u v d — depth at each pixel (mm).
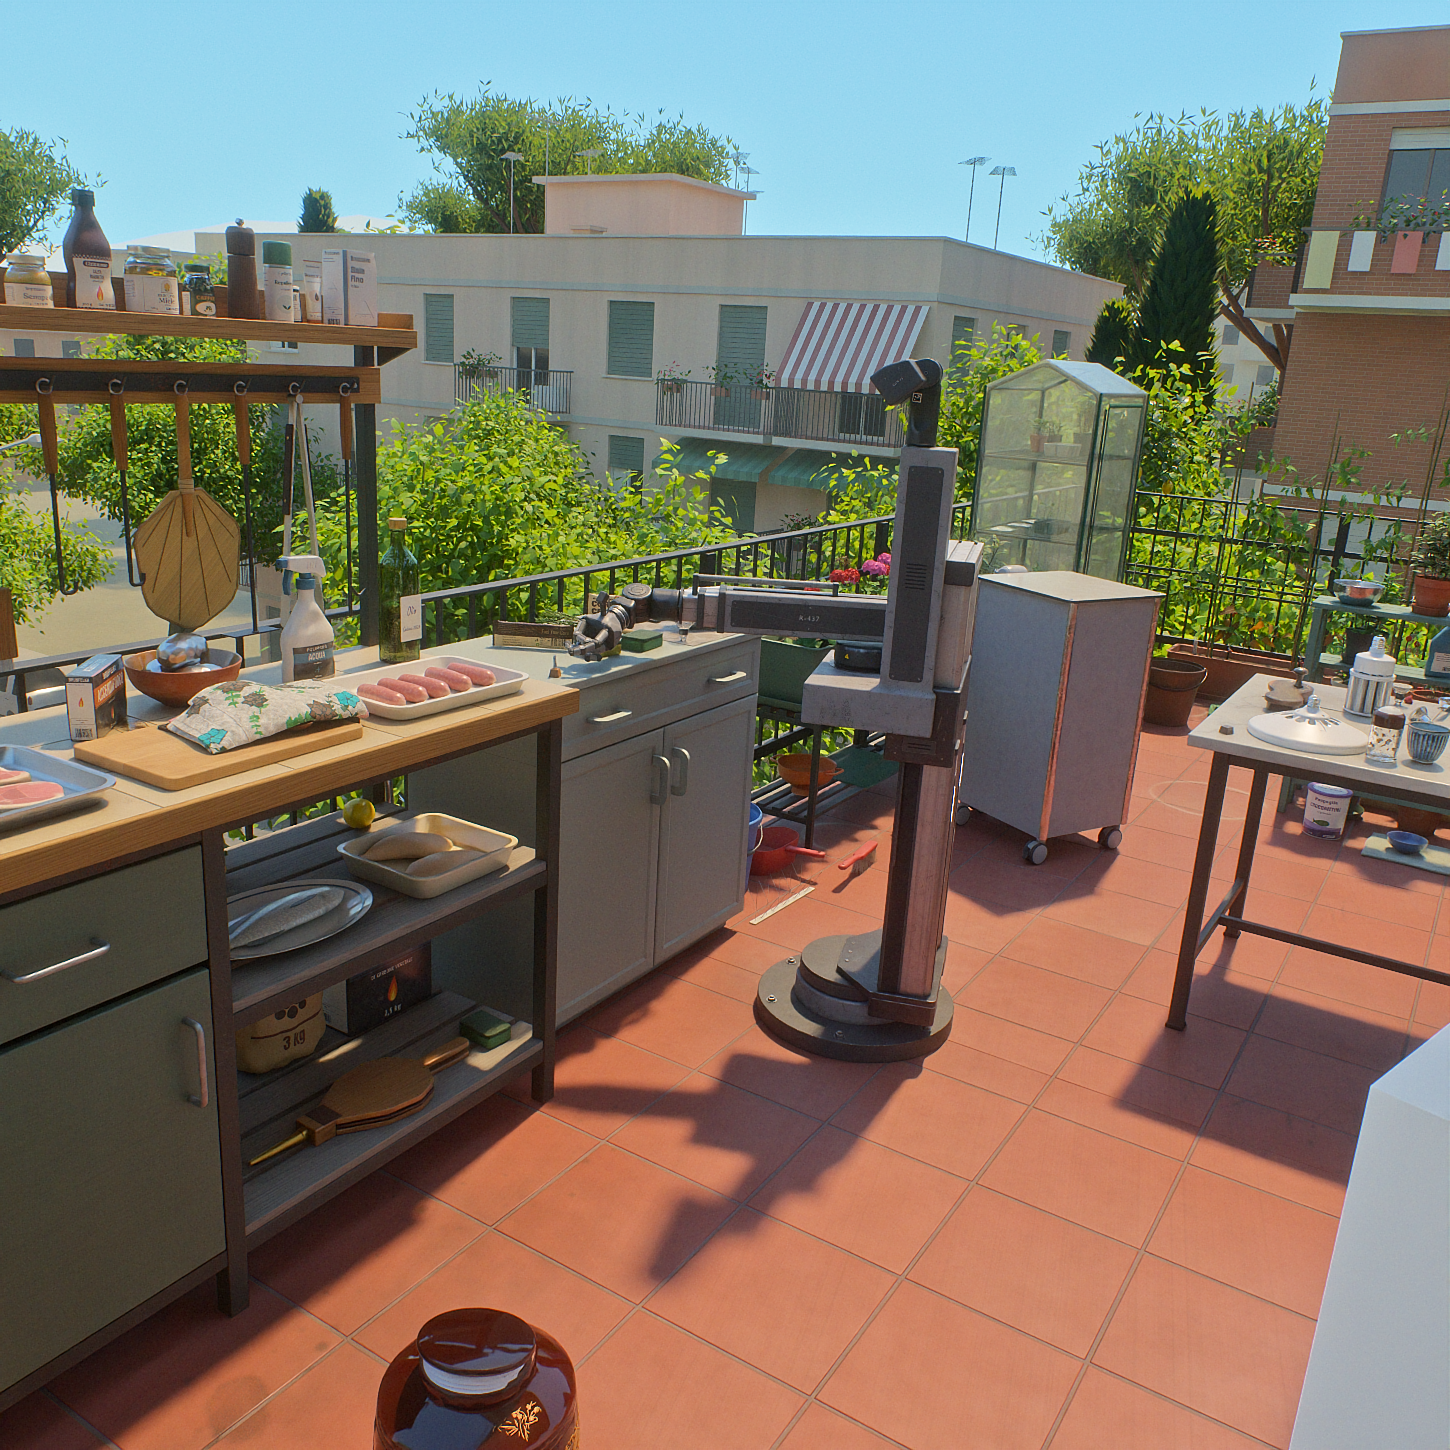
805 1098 2751
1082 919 3737
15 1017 1627
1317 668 4758
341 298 2354
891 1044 2899
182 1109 1879
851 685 2716
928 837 2793
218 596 2292
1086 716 4056
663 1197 2402
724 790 3315
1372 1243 909
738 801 3390
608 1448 1848
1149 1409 1977
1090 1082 2879
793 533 4331
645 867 3064
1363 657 3141
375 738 2078
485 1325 1618
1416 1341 896
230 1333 2017
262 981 1998
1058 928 3667
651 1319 2099
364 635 2679
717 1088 2768
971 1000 3220
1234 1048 3064
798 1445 1873
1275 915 3847
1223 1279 2273
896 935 2870
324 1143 2260
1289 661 6387
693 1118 2655
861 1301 2167
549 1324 2075
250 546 2318
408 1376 1605
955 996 3238
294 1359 1974
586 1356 2016
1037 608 4013
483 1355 1553
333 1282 2138
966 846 4252
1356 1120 2792
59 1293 1763
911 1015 2895
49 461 1978
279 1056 2450
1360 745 2836
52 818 1671
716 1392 1959
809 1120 2672
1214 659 6342
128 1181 1823
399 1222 2292
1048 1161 2582
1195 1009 3243
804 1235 2322
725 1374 1995
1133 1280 2257
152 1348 1979
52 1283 1750
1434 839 4587
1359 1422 936
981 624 4242
